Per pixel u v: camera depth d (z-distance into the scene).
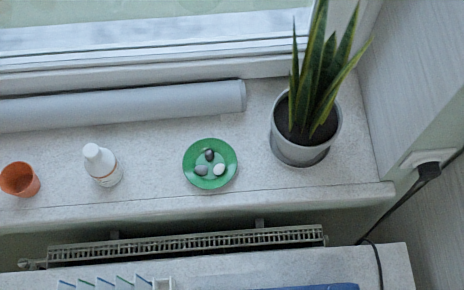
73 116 1.004
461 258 0.876
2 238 1.215
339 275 0.989
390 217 1.253
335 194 0.981
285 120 0.928
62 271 1.003
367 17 0.932
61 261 1.152
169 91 1.011
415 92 0.782
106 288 0.852
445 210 0.930
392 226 1.243
